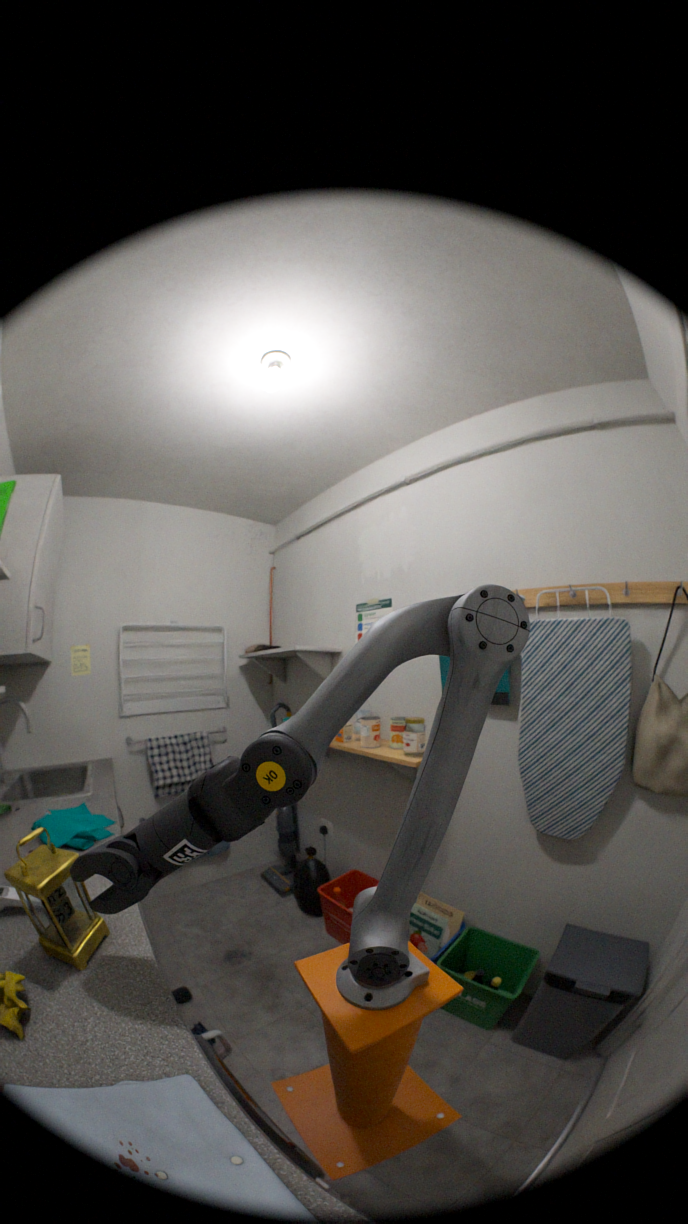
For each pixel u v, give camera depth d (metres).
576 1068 0.345
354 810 1.504
